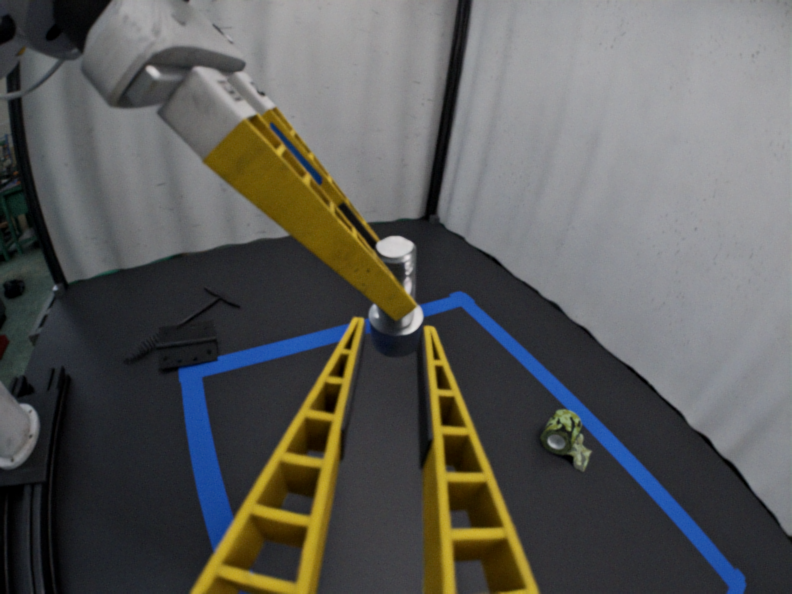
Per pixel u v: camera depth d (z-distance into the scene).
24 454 0.216
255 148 0.081
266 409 0.455
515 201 0.841
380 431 0.452
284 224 0.102
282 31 0.583
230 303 0.641
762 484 0.274
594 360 0.622
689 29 0.276
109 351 0.475
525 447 0.443
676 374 0.502
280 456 0.061
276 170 0.088
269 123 0.113
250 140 0.079
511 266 0.899
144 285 0.657
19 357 1.086
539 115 0.684
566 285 0.756
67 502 0.234
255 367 0.519
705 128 0.342
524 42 0.622
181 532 0.273
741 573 0.167
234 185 0.087
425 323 0.670
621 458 0.417
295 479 0.063
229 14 0.493
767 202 0.274
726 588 0.161
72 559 0.175
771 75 0.173
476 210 0.966
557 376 0.575
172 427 0.392
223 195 0.772
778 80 0.164
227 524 0.300
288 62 0.646
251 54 0.590
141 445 0.352
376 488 0.377
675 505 0.325
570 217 0.690
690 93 0.343
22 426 0.232
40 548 0.142
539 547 0.309
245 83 0.101
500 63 0.720
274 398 0.474
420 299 0.739
